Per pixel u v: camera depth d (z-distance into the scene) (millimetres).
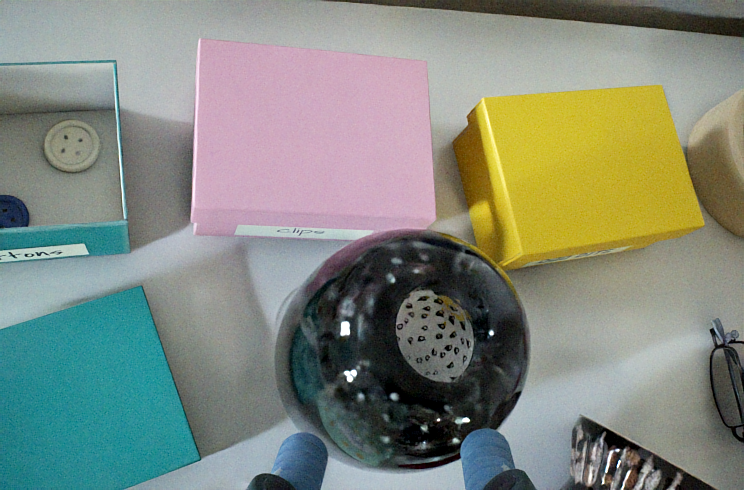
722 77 535
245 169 365
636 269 473
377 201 379
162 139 415
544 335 444
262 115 375
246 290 405
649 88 444
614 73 509
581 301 456
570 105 425
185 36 435
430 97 466
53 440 339
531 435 425
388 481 398
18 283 375
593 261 466
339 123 384
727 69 539
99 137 404
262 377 395
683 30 594
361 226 391
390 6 477
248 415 388
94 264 388
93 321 358
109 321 360
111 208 396
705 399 461
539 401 432
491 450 237
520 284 449
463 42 483
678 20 579
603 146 424
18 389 341
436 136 460
